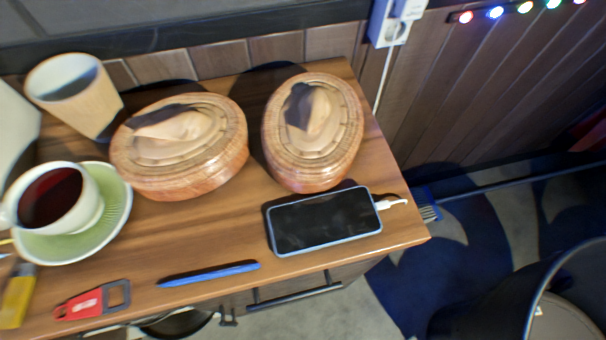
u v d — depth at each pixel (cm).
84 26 42.2
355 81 55.0
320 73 46.4
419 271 120.8
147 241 40.4
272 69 56.5
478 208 134.2
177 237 40.7
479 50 67.1
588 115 116.3
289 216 41.0
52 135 49.0
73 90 45.7
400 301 115.3
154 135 38.3
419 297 116.0
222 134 40.9
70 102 38.2
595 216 132.3
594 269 68.1
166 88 54.1
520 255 123.9
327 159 38.7
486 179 141.4
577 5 62.4
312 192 42.8
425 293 116.7
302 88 45.0
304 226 40.2
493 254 124.1
